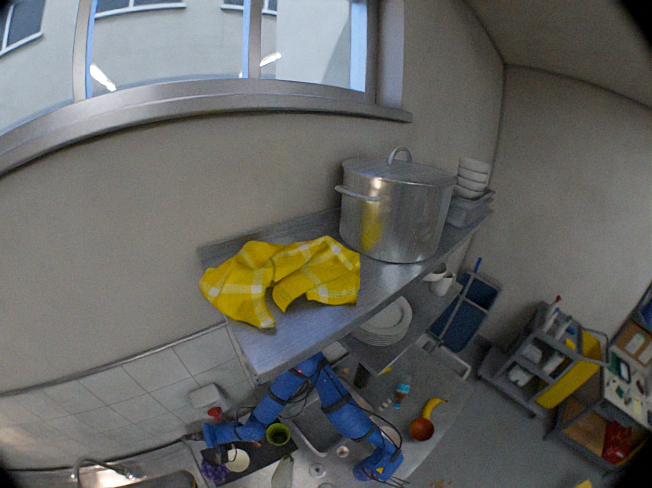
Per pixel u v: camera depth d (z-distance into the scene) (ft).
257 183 1.423
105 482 1.005
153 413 1.542
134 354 1.278
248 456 1.936
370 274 1.309
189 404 1.803
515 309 5.208
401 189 1.173
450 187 1.221
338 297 1.126
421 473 3.185
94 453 1.112
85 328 0.969
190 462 1.789
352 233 1.498
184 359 1.567
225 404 1.832
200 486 1.523
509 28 1.944
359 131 1.744
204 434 1.672
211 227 1.351
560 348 2.966
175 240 1.231
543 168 3.770
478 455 3.177
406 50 1.634
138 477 1.324
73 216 0.774
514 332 5.277
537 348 3.959
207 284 1.085
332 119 1.543
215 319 1.649
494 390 4.756
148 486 1.394
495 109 3.846
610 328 2.390
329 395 1.691
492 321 5.959
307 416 2.634
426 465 3.345
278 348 0.862
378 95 2.056
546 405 3.173
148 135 0.903
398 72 1.767
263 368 0.775
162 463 1.648
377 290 1.186
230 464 1.856
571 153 2.984
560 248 3.797
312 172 1.647
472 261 6.286
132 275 1.118
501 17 1.752
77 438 0.947
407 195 1.179
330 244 1.357
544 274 4.299
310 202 1.756
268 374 0.781
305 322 0.992
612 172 2.110
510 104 3.915
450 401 2.634
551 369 3.211
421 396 2.804
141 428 1.497
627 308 1.947
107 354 1.122
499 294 5.643
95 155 0.757
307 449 2.196
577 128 2.622
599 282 2.810
